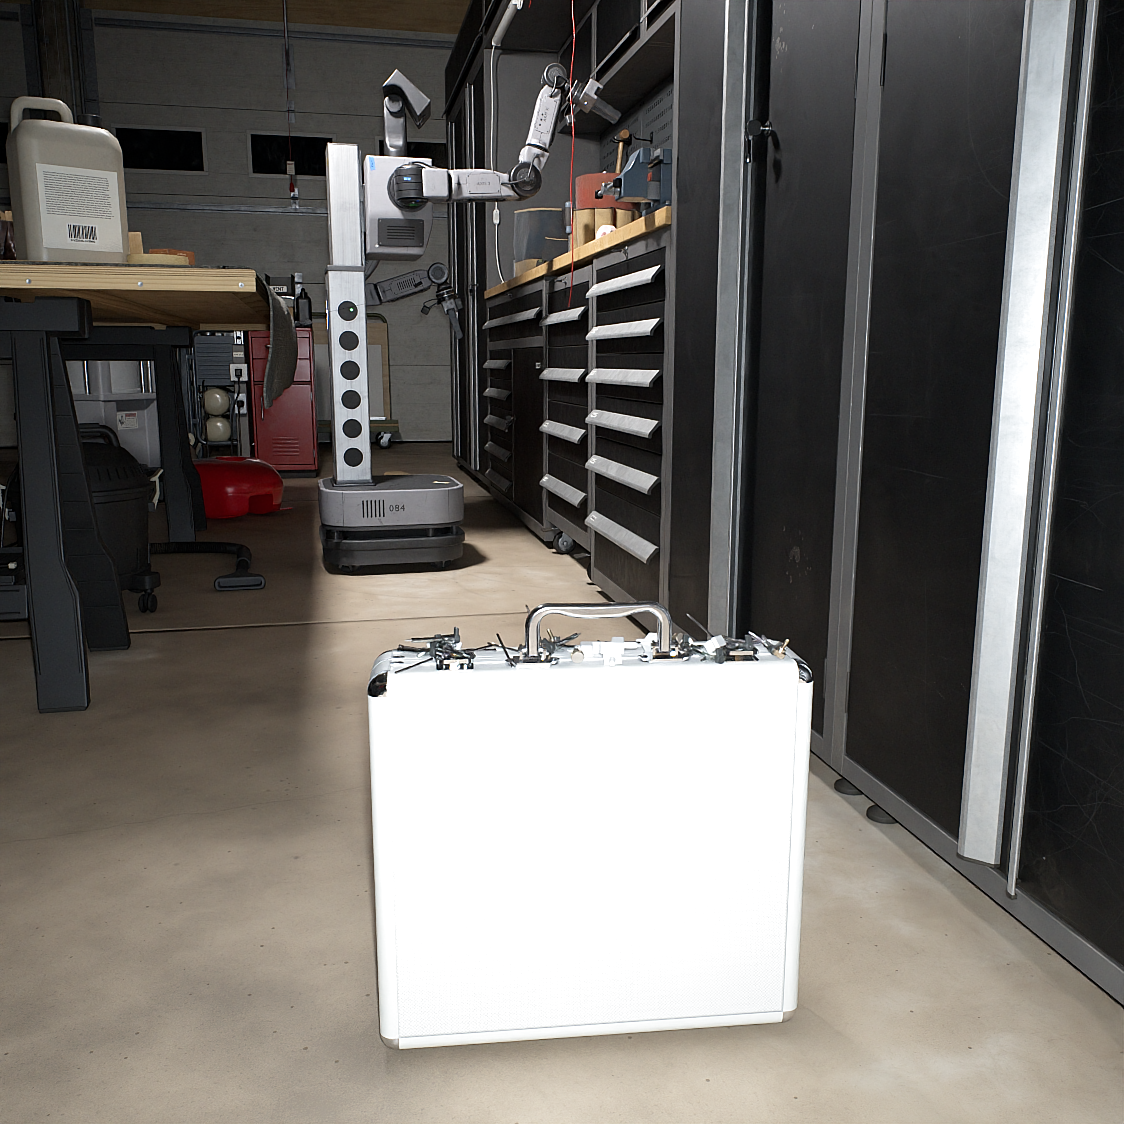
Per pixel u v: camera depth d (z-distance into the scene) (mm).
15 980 1086
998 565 1070
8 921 1200
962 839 1139
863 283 1358
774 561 1678
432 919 935
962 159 1138
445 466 6419
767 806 951
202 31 7391
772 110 1617
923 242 1220
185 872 1316
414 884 927
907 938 1169
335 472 3200
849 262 1393
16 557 2138
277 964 1116
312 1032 1003
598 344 2741
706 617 2004
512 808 923
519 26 4196
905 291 1262
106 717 1888
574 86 3024
